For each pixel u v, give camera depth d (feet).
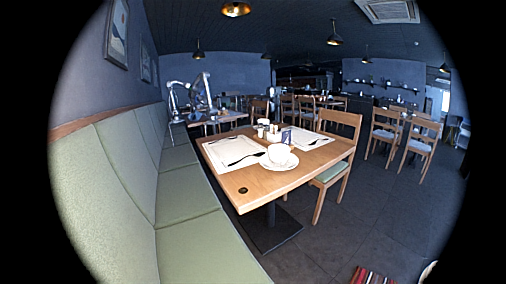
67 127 0.488
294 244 2.952
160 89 11.739
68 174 0.455
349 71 16.273
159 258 1.303
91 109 1.149
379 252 2.144
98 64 1.206
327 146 2.299
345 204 3.938
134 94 3.438
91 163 0.812
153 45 7.414
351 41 9.406
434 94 16.440
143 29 4.000
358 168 5.751
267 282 1.169
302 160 1.912
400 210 3.054
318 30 8.439
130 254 0.829
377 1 3.053
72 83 0.657
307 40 11.091
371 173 5.243
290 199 4.492
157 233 1.690
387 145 6.674
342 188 3.814
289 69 32.695
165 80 12.048
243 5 3.853
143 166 2.400
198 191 2.777
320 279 2.008
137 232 1.194
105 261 0.464
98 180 0.859
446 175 3.508
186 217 2.121
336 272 2.067
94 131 0.965
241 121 15.564
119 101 2.245
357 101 15.331
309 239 3.027
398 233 2.380
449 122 6.487
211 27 7.650
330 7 4.957
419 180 3.993
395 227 2.593
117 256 0.635
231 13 4.093
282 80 51.594
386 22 4.419
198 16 5.797
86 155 0.754
